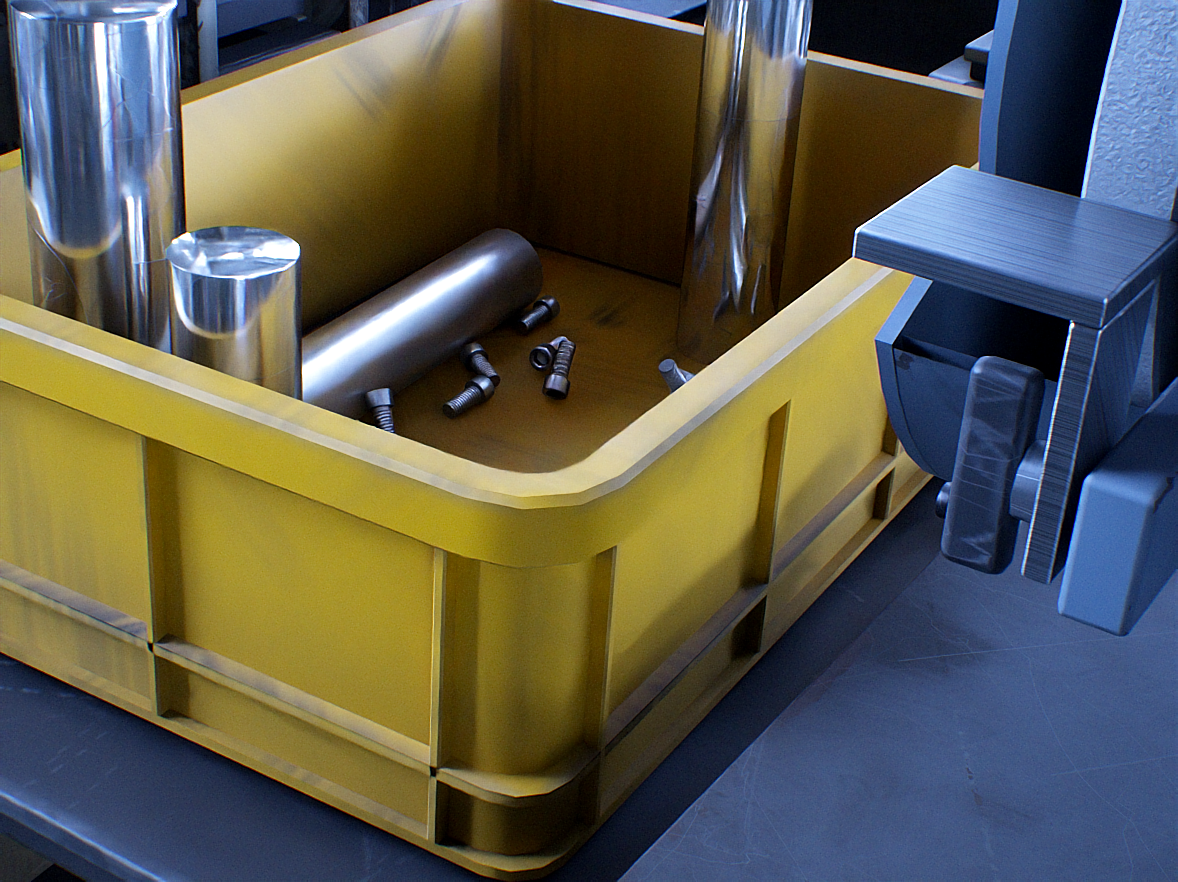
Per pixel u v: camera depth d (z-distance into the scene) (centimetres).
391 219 93.2
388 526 54.1
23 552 65.4
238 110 80.8
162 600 62.3
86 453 61.7
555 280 97.5
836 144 89.2
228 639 61.6
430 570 55.7
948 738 53.9
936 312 43.0
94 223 61.6
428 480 52.7
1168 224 37.3
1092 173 38.3
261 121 82.3
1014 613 59.8
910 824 50.5
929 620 59.2
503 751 57.3
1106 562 35.7
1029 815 51.2
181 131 62.8
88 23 58.5
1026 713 55.2
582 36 94.1
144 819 61.4
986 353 47.1
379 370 81.6
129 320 63.4
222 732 63.6
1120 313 35.0
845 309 64.7
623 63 93.5
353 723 59.5
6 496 64.7
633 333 92.5
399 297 84.9
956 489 38.4
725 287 87.9
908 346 41.7
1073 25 45.0
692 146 93.3
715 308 88.5
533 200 99.4
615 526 53.6
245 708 62.5
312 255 88.4
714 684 67.6
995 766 52.9
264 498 58.1
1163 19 36.6
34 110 60.4
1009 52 41.8
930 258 35.5
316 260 88.8
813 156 90.1
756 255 87.2
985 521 38.3
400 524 53.8
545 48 95.5
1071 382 34.9
